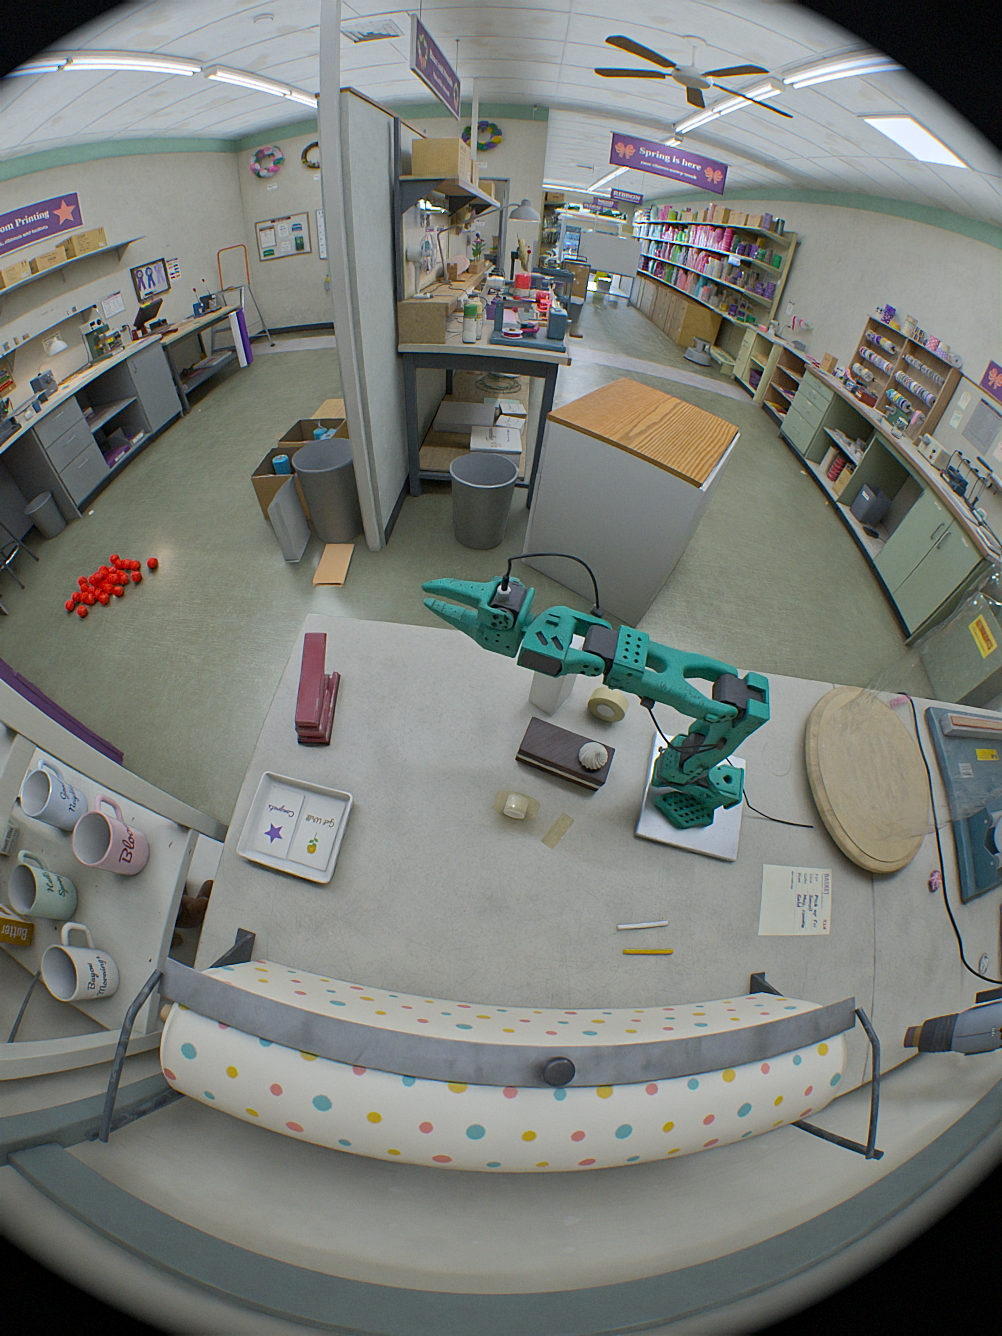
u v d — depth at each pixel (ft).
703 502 4.745
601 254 20.110
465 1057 0.741
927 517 5.321
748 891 1.506
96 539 7.242
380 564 6.668
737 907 1.471
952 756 1.694
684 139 6.571
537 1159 0.564
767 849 1.609
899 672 5.786
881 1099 0.612
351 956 1.390
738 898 1.493
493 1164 0.566
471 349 5.153
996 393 3.179
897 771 1.646
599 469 4.724
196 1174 0.498
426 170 3.232
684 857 1.619
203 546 6.953
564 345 5.146
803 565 7.249
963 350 3.692
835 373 8.620
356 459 5.395
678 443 4.465
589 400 4.979
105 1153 0.374
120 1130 0.529
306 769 1.822
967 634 4.663
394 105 6.646
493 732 1.954
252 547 6.906
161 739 4.871
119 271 6.904
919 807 1.507
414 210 3.961
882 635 6.297
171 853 1.661
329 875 1.507
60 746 0.978
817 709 1.897
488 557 6.808
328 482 5.865
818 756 1.734
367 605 6.190
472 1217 0.588
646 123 6.132
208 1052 0.673
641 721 1.995
